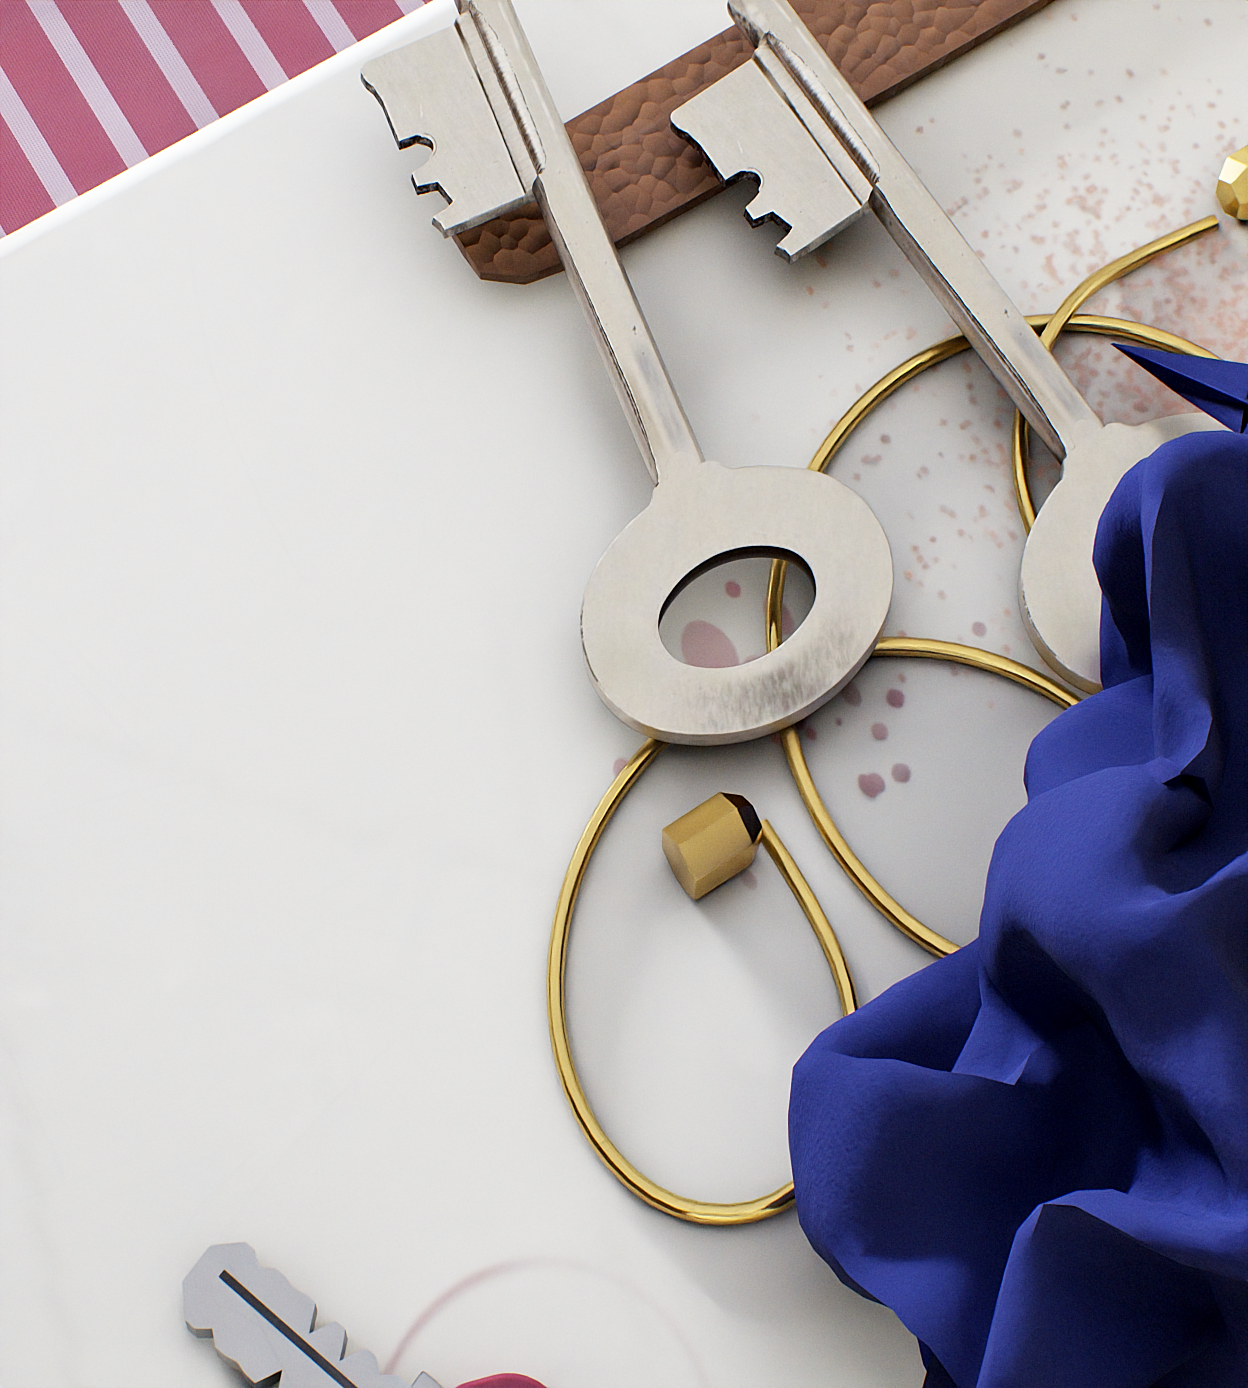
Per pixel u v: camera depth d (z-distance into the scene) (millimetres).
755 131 349
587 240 337
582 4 368
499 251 346
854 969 311
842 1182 275
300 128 360
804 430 340
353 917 314
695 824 312
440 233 353
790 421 341
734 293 348
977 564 332
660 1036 308
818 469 336
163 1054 308
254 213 355
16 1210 301
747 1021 308
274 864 317
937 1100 272
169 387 344
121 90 1329
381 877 316
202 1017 310
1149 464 280
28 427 342
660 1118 304
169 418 342
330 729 324
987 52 363
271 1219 300
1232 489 277
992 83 361
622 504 336
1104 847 256
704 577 332
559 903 313
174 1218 300
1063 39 364
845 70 359
